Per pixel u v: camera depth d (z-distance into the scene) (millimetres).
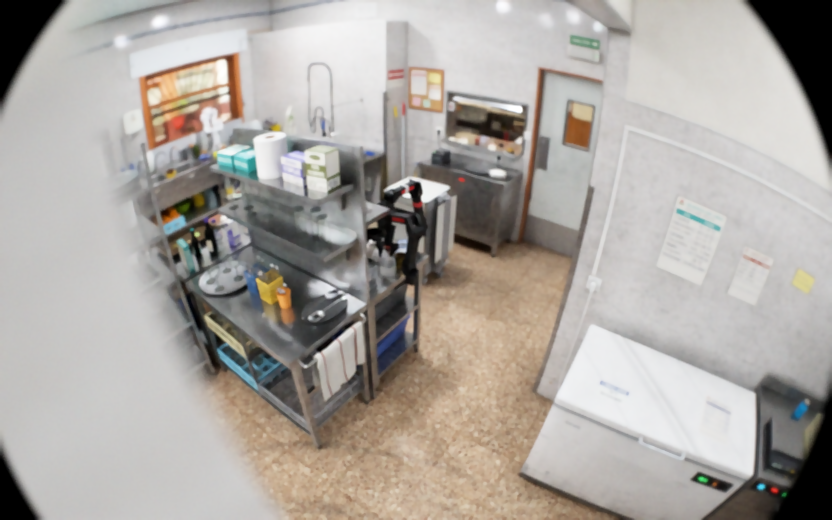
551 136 3807
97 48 3065
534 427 2537
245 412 2607
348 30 4007
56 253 120
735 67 1086
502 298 3731
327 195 1773
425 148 4730
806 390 1339
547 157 3951
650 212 1737
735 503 1254
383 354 2933
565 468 1926
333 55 4314
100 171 128
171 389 198
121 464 172
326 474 2249
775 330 1440
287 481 2183
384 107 4294
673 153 1520
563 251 4360
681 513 1523
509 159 4154
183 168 4733
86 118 112
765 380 1535
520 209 4369
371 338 2440
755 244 1393
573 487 1960
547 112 3699
